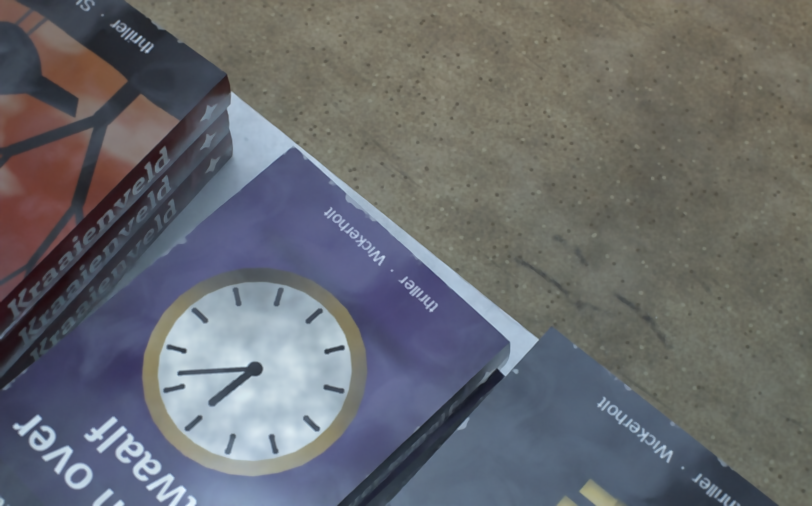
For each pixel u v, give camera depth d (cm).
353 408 73.5
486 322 75.5
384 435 73.1
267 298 75.6
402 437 73.0
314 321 75.2
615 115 167.9
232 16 171.2
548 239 161.8
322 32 170.7
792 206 164.3
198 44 169.6
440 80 168.9
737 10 173.7
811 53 171.8
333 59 169.4
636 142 166.6
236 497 71.7
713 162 166.0
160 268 76.0
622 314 158.8
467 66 169.7
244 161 84.4
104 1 78.8
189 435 72.7
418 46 170.4
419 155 165.2
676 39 171.9
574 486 66.9
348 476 72.2
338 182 84.1
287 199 77.7
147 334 74.6
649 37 171.9
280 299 75.6
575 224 162.6
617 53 170.9
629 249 161.7
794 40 172.4
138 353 74.3
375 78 168.7
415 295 75.9
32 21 78.2
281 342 74.7
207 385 73.7
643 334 158.0
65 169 75.0
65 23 78.2
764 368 157.0
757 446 153.7
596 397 68.6
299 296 75.7
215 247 76.6
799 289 160.5
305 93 167.7
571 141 166.4
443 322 75.4
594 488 66.9
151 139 75.8
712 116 168.2
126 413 73.1
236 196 77.7
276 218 77.3
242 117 85.5
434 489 66.7
